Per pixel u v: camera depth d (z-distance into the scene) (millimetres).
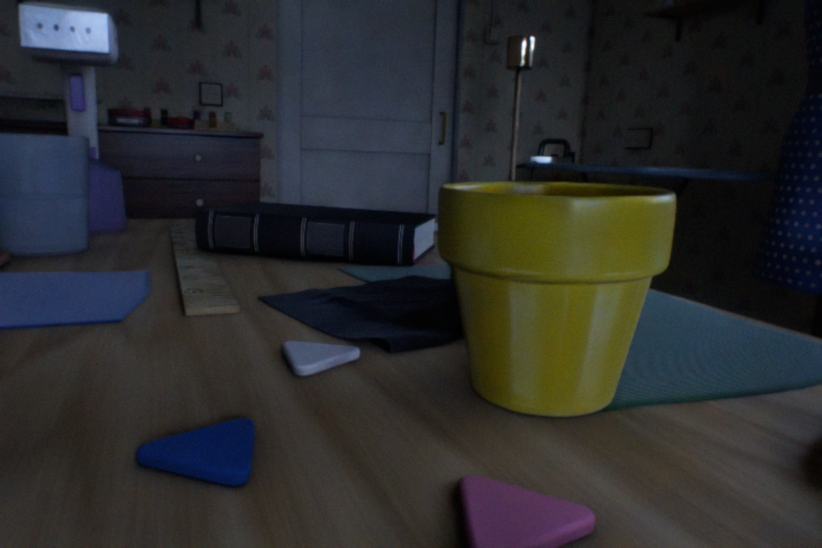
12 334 352
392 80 2794
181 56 2397
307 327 389
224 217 634
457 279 274
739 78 2257
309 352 322
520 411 267
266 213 642
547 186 322
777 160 2128
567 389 258
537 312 246
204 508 189
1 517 181
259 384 291
